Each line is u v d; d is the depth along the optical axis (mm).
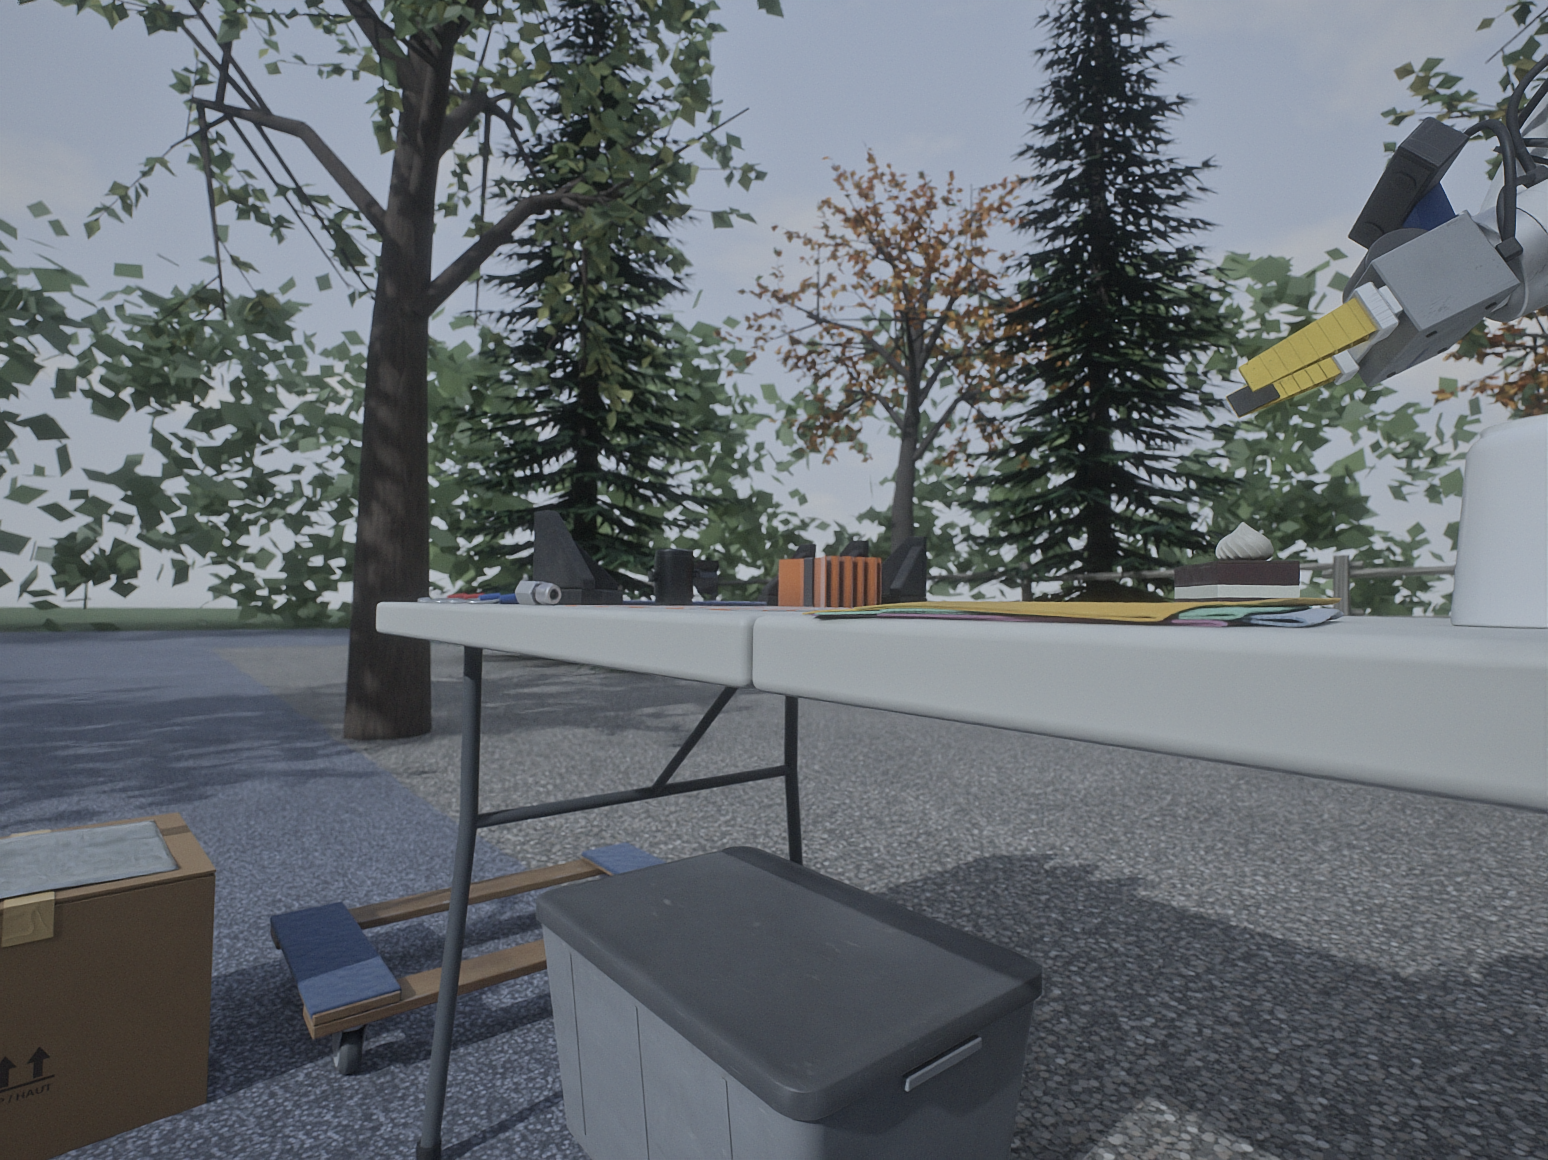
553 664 9043
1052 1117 1145
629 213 3676
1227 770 3611
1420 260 512
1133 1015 1434
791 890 1164
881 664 371
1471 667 208
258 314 4879
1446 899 2031
